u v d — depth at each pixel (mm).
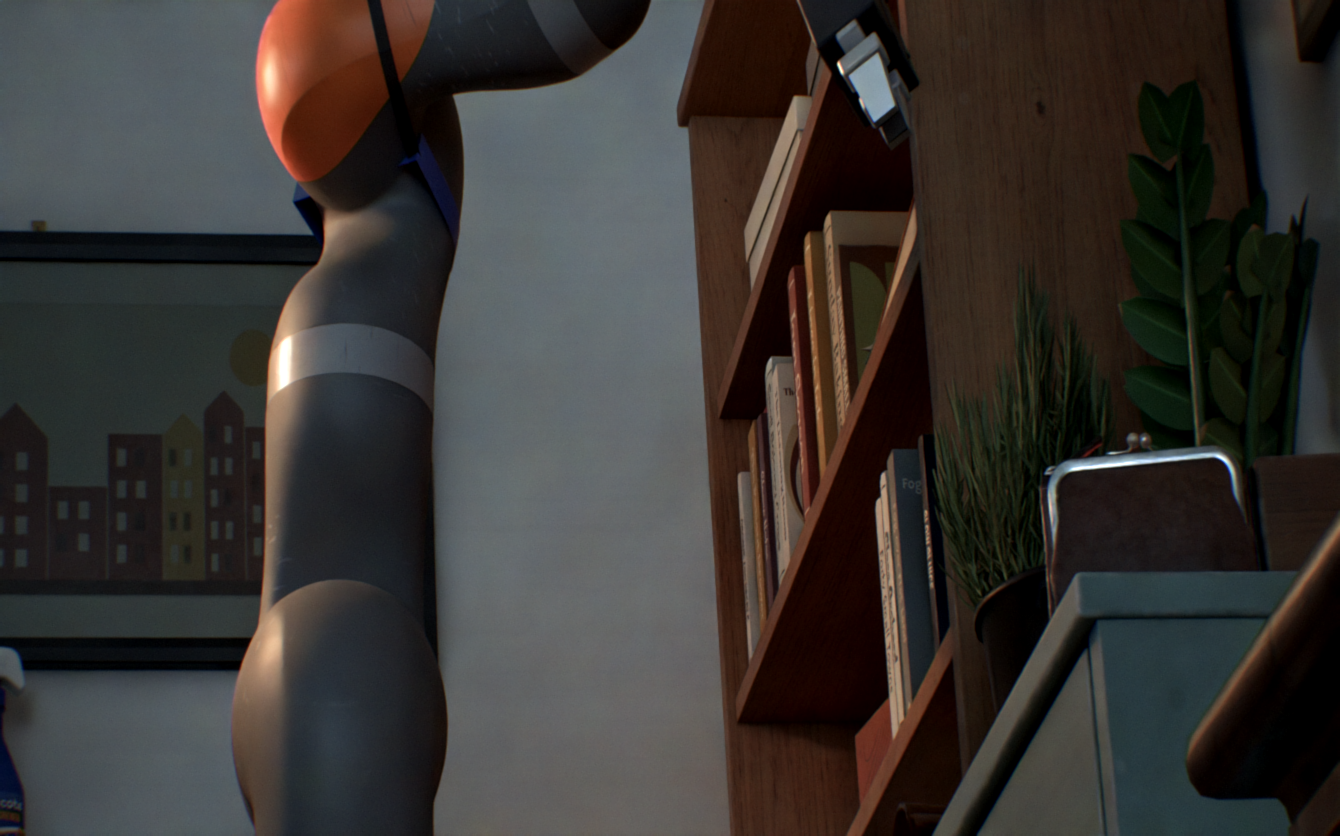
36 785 4058
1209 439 2405
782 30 3622
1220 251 2523
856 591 3282
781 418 3348
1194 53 2811
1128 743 1862
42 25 4388
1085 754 1897
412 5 2654
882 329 2890
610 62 4514
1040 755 1986
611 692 4224
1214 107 2797
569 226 4424
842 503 3121
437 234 2740
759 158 3744
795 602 3291
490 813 4146
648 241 4437
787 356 3529
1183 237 2495
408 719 2499
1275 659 1297
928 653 2831
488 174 4428
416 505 2649
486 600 4236
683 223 4454
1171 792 1857
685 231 4451
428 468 2666
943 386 2669
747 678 3467
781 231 3319
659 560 4293
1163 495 1994
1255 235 2413
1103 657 1876
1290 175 2719
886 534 2932
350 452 2613
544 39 2659
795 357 3288
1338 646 1265
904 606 2841
